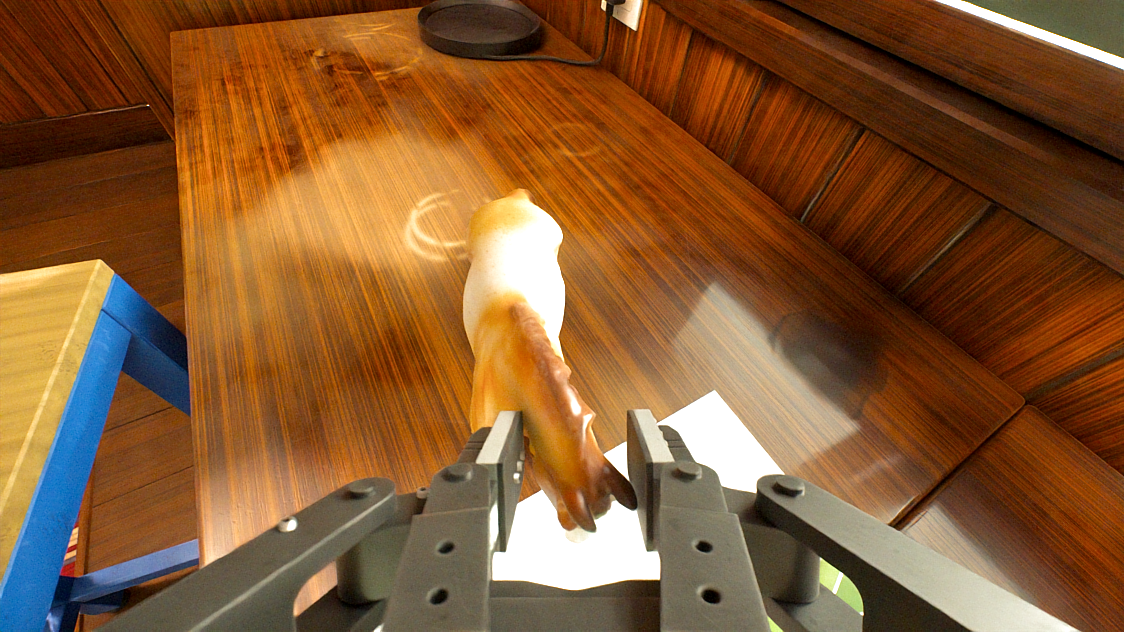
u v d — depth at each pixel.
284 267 0.341
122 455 0.941
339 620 0.079
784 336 0.338
